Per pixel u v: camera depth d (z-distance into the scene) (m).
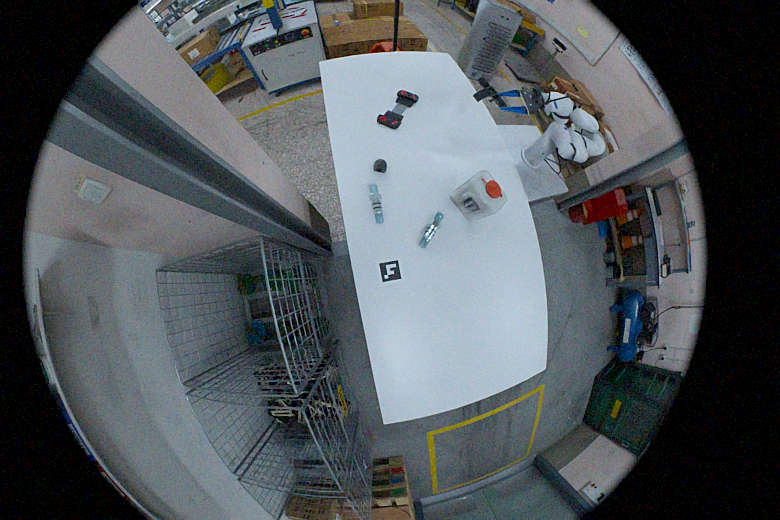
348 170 0.743
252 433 0.929
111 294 0.381
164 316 0.663
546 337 0.649
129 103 0.088
